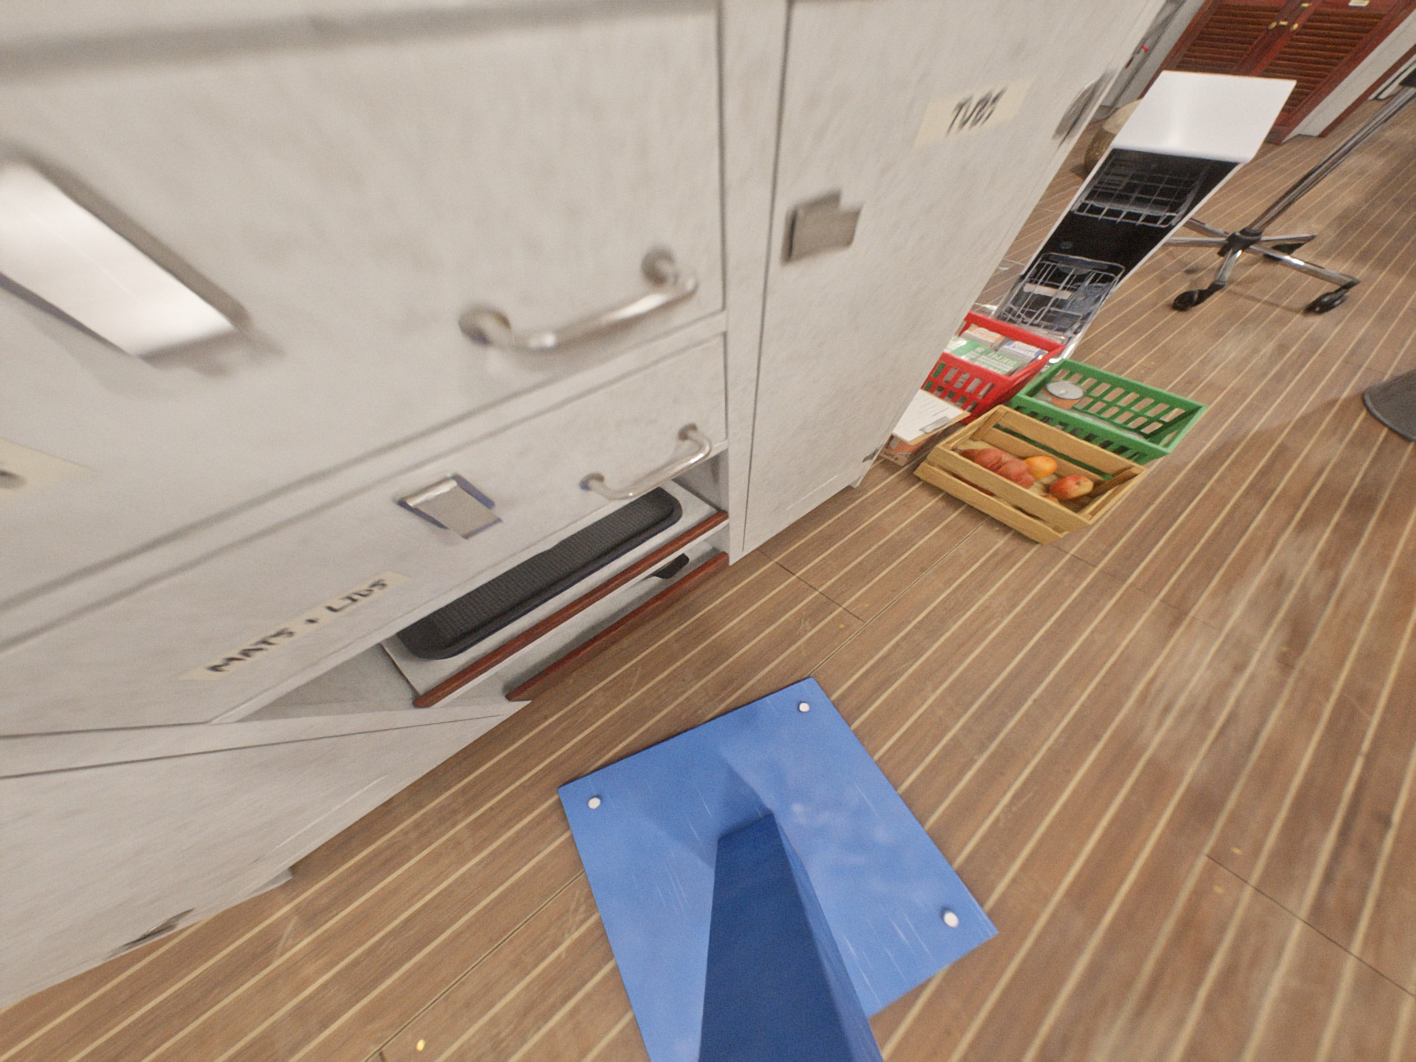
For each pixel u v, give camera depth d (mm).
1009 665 793
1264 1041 527
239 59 100
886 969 555
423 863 627
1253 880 616
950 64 230
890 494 1029
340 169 123
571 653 666
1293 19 2302
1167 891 609
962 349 1091
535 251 172
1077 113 348
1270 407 1212
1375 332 1432
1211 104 996
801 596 874
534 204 159
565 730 730
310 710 336
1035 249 1793
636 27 139
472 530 254
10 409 119
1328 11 2229
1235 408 1210
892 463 1088
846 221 253
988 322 1142
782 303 300
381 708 401
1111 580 895
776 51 171
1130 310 1513
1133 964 566
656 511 593
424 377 183
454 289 165
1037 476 1005
